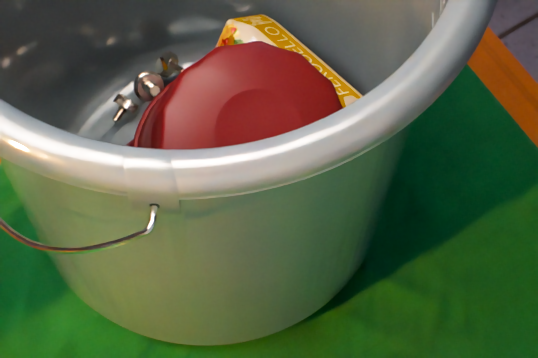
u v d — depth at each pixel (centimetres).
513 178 92.1
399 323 87.4
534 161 92.7
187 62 95.9
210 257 73.1
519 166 92.5
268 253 74.1
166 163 61.4
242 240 71.7
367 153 69.9
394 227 90.5
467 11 65.0
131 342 86.9
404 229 90.4
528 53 205.5
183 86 73.2
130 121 93.7
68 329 87.3
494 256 89.5
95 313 87.8
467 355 86.4
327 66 88.4
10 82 84.5
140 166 61.3
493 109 94.6
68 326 87.4
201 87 73.1
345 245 79.7
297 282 79.7
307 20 91.2
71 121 93.5
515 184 91.9
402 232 90.3
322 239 75.9
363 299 88.2
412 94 63.2
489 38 97.3
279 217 70.5
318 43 92.1
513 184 91.9
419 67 63.6
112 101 94.7
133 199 62.3
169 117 72.8
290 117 73.7
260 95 73.5
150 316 81.9
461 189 91.8
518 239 90.1
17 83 85.6
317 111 74.2
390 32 84.1
